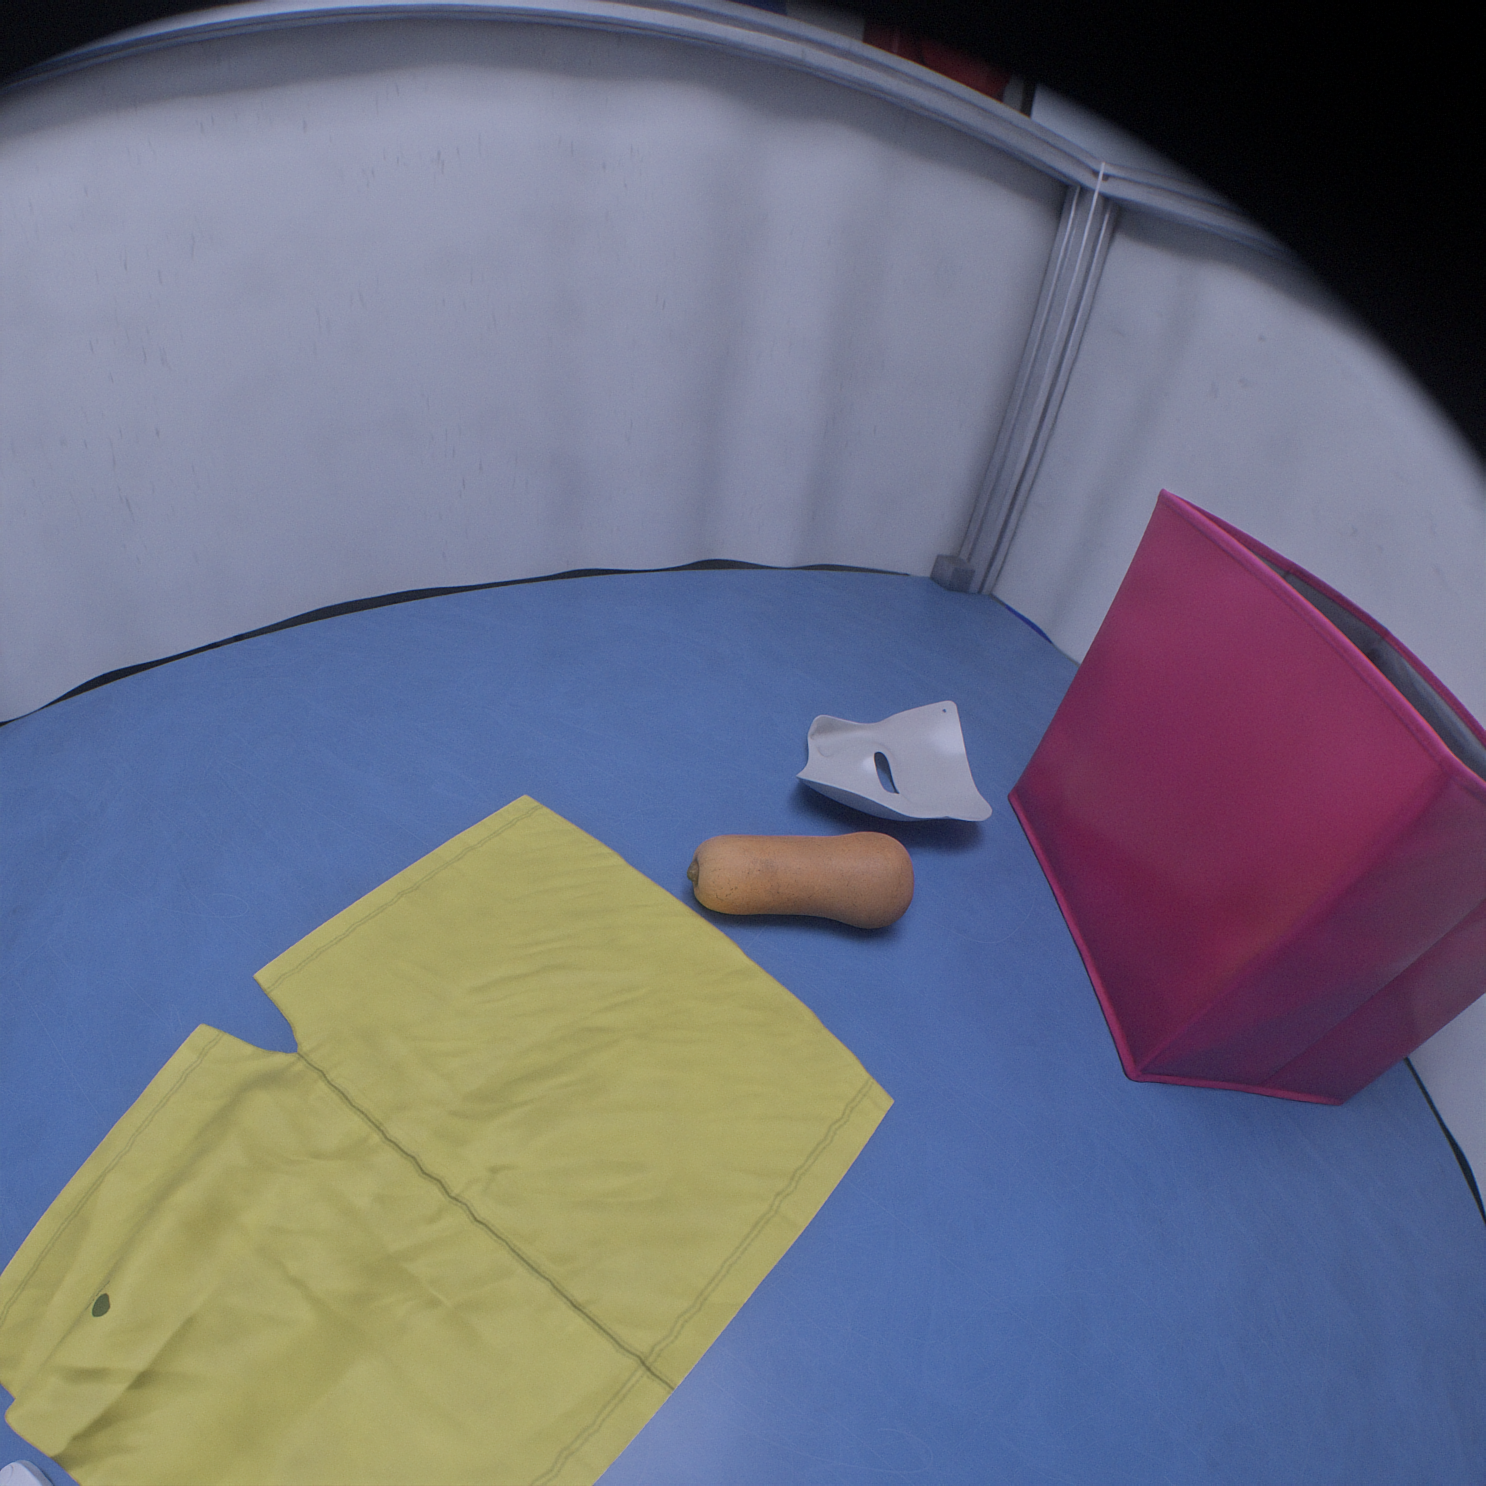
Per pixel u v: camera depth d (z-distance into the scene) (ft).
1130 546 1.580
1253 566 0.653
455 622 1.930
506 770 1.590
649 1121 1.196
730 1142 1.179
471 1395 1.015
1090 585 1.819
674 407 1.594
